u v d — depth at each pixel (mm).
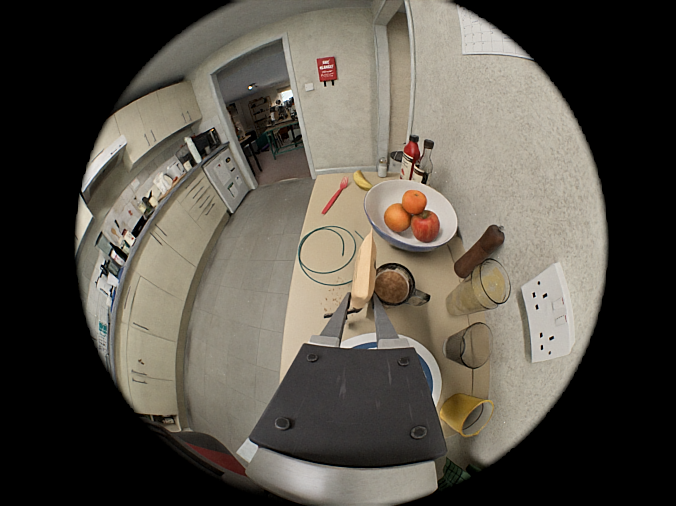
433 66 216
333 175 631
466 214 345
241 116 3951
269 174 2358
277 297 1093
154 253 620
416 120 527
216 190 1418
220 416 404
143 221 587
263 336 911
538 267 108
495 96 95
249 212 1767
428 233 314
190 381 539
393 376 53
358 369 60
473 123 211
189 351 740
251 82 1900
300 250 413
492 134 167
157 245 657
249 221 1658
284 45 510
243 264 1300
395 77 859
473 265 264
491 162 204
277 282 1169
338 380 53
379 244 401
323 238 430
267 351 844
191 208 1059
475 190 289
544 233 94
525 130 73
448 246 376
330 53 670
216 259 1370
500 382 105
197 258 1160
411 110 518
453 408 114
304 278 364
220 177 1421
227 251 1419
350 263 377
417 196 311
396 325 279
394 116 1259
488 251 217
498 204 214
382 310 141
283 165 2504
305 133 1471
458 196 373
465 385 160
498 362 144
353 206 497
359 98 1124
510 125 104
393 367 59
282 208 1714
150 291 525
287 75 2400
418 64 282
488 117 152
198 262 1170
